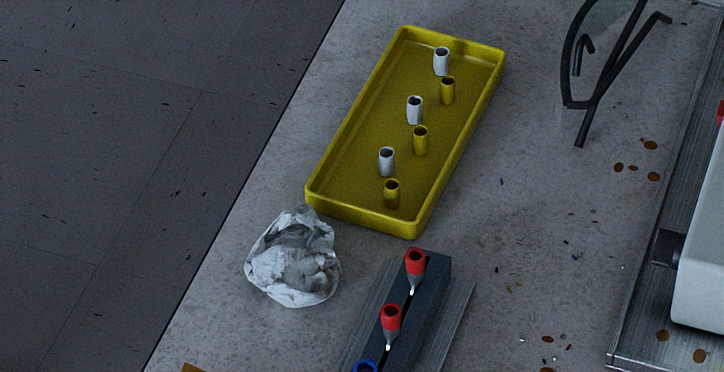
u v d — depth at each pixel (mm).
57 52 2238
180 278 1978
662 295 915
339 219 961
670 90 1023
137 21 2274
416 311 889
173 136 2131
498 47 1052
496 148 995
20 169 2100
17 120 2156
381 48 1054
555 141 998
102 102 2174
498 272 933
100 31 2263
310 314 917
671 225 947
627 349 891
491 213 962
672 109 1013
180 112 2159
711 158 909
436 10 1076
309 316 916
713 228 873
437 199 962
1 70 2218
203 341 906
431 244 947
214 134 2131
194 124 2144
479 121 1006
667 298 913
